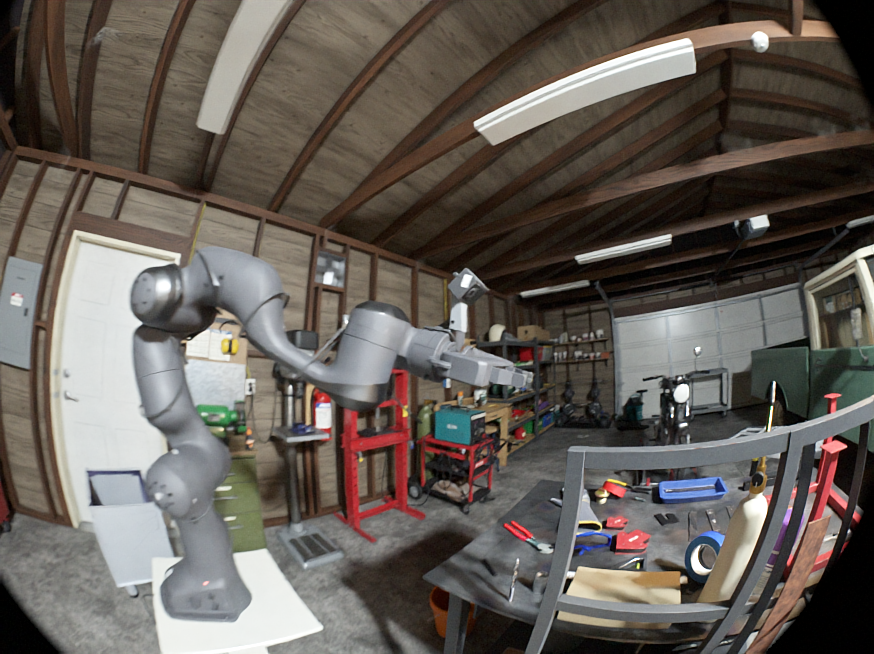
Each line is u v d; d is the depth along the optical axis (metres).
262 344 0.404
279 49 1.143
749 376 2.561
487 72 1.470
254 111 1.468
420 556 1.440
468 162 2.288
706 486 0.455
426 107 1.776
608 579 0.268
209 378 1.589
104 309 1.158
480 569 0.459
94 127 0.900
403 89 1.612
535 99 1.041
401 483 2.212
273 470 1.839
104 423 1.004
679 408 1.689
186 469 0.304
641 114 1.842
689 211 3.572
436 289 3.679
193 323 0.427
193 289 0.389
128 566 0.434
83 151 0.913
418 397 3.134
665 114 1.791
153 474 0.256
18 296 0.549
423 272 3.525
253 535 1.145
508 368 0.468
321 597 0.937
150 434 1.249
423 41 1.302
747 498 0.137
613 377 4.867
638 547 0.353
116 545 0.446
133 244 1.295
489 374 0.367
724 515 0.283
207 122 1.037
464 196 2.747
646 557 0.305
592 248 2.945
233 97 0.935
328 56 1.282
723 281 3.254
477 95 1.725
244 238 2.021
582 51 1.341
